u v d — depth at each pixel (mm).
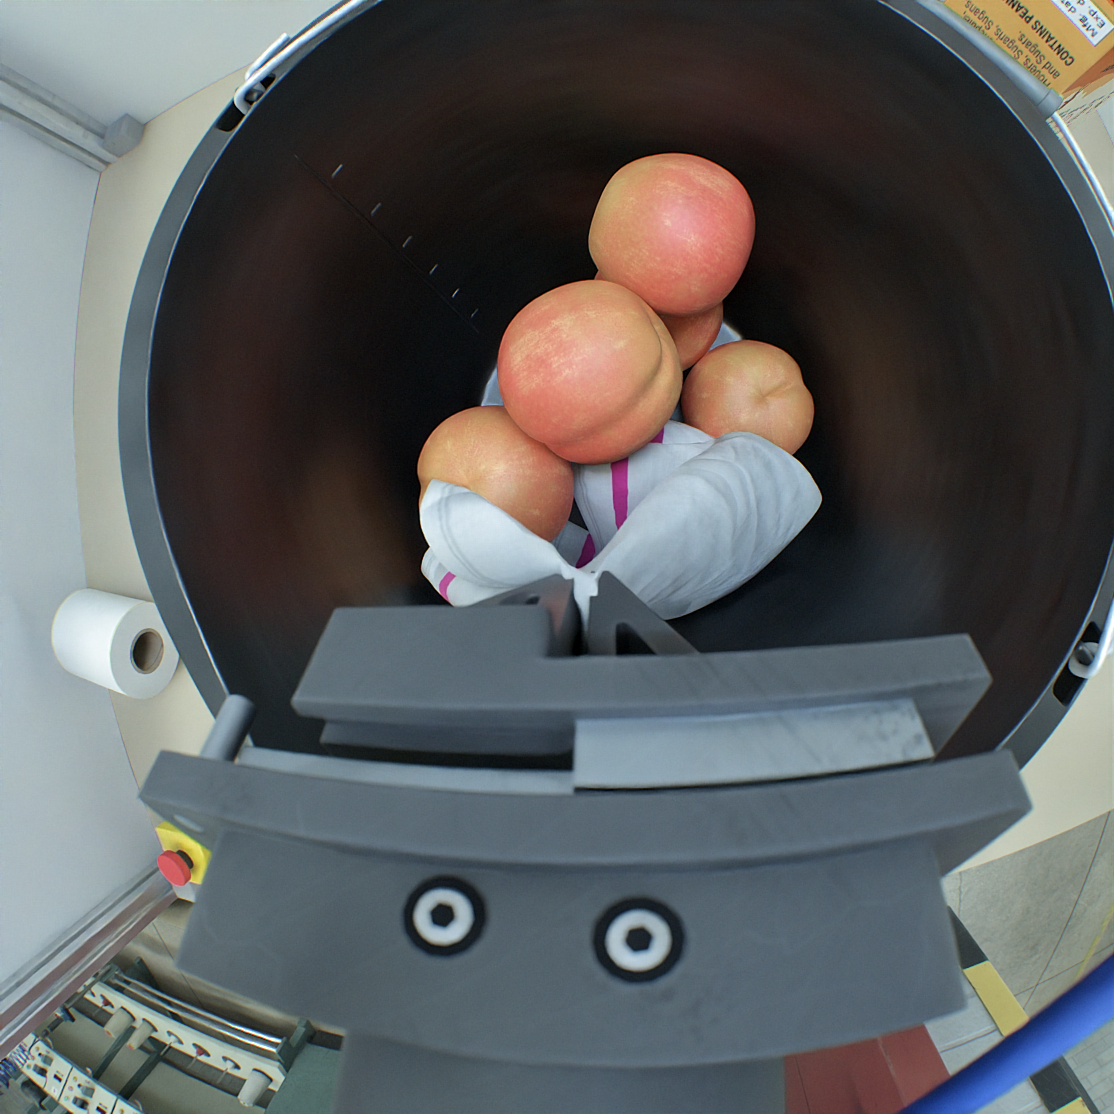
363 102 137
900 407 215
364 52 118
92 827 390
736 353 276
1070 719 347
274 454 180
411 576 242
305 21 322
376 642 65
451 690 58
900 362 207
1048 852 1124
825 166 169
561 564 107
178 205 116
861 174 159
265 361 172
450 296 272
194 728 447
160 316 123
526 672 59
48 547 396
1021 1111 225
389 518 249
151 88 327
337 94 127
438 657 62
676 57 145
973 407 165
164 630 413
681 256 190
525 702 56
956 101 98
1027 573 129
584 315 186
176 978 1649
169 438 133
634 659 59
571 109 179
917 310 182
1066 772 352
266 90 108
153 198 387
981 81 84
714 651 260
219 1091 1372
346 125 141
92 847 381
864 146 145
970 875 1166
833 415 279
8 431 339
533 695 56
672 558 147
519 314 206
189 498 139
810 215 202
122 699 458
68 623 355
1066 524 117
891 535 212
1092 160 265
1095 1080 691
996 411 152
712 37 130
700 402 289
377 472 250
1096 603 100
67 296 392
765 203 215
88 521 437
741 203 184
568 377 191
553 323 190
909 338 195
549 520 252
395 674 60
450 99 156
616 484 281
